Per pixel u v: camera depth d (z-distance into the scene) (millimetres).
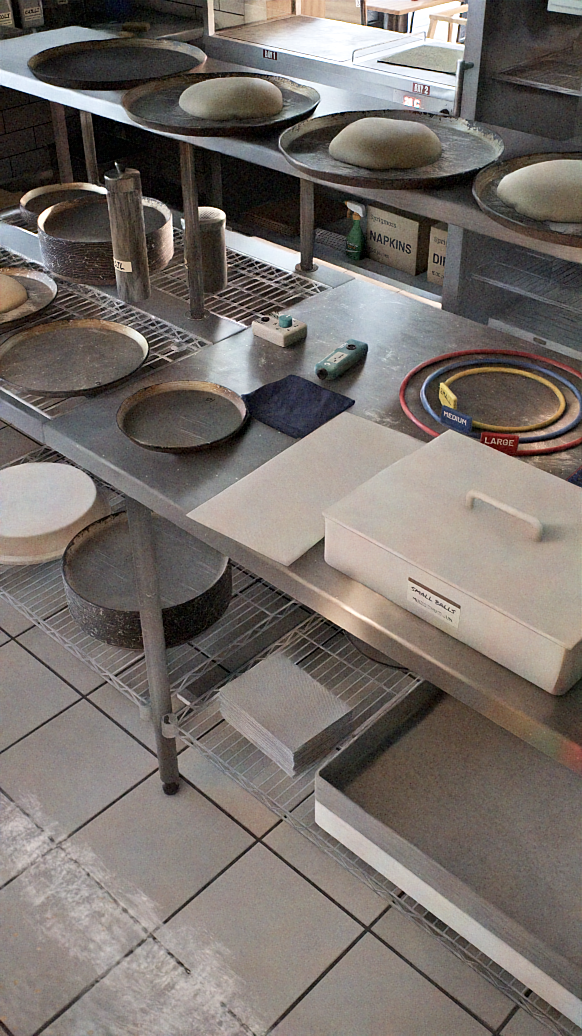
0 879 2113
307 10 4579
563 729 1244
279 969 1954
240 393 1893
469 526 1417
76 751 2380
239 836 2193
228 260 2381
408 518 1433
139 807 2254
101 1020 1878
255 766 2342
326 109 1960
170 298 2219
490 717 1309
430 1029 1861
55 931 2019
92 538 2419
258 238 4842
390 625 1393
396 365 1974
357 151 1675
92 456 1736
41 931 2019
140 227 2120
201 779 2314
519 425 1798
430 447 1577
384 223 4070
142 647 2247
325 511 1447
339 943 1996
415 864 1711
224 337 2072
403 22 6381
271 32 4167
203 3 4088
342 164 1695
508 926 1601
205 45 4188
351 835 1818
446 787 1871
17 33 4015
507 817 1818
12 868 2133
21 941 2003
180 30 4297
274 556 1507
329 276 2305
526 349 2023
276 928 2022
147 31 4286
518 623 1271
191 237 2035
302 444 1750
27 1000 1909
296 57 3877
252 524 1569
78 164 4379
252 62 4053
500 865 1741
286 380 1916
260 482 1660
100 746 2392
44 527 2526
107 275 2253
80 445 1757
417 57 3804
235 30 4201
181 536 2423
